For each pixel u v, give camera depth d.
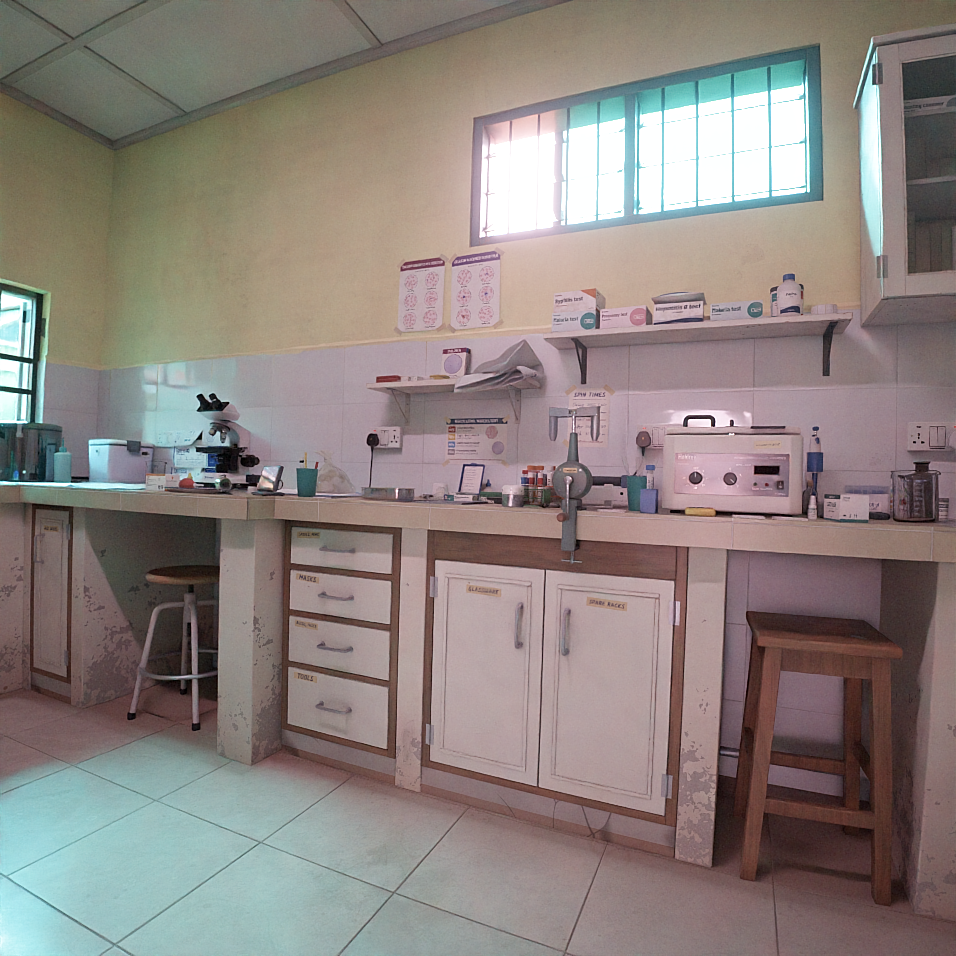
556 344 2.044
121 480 2.822
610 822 1.503
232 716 1.881
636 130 2.077
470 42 2.311
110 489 2.077
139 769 1.783
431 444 2.336
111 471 2.778
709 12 1.937
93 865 1.315
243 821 1.540
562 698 1.558
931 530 1.189
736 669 1.867
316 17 2.301
